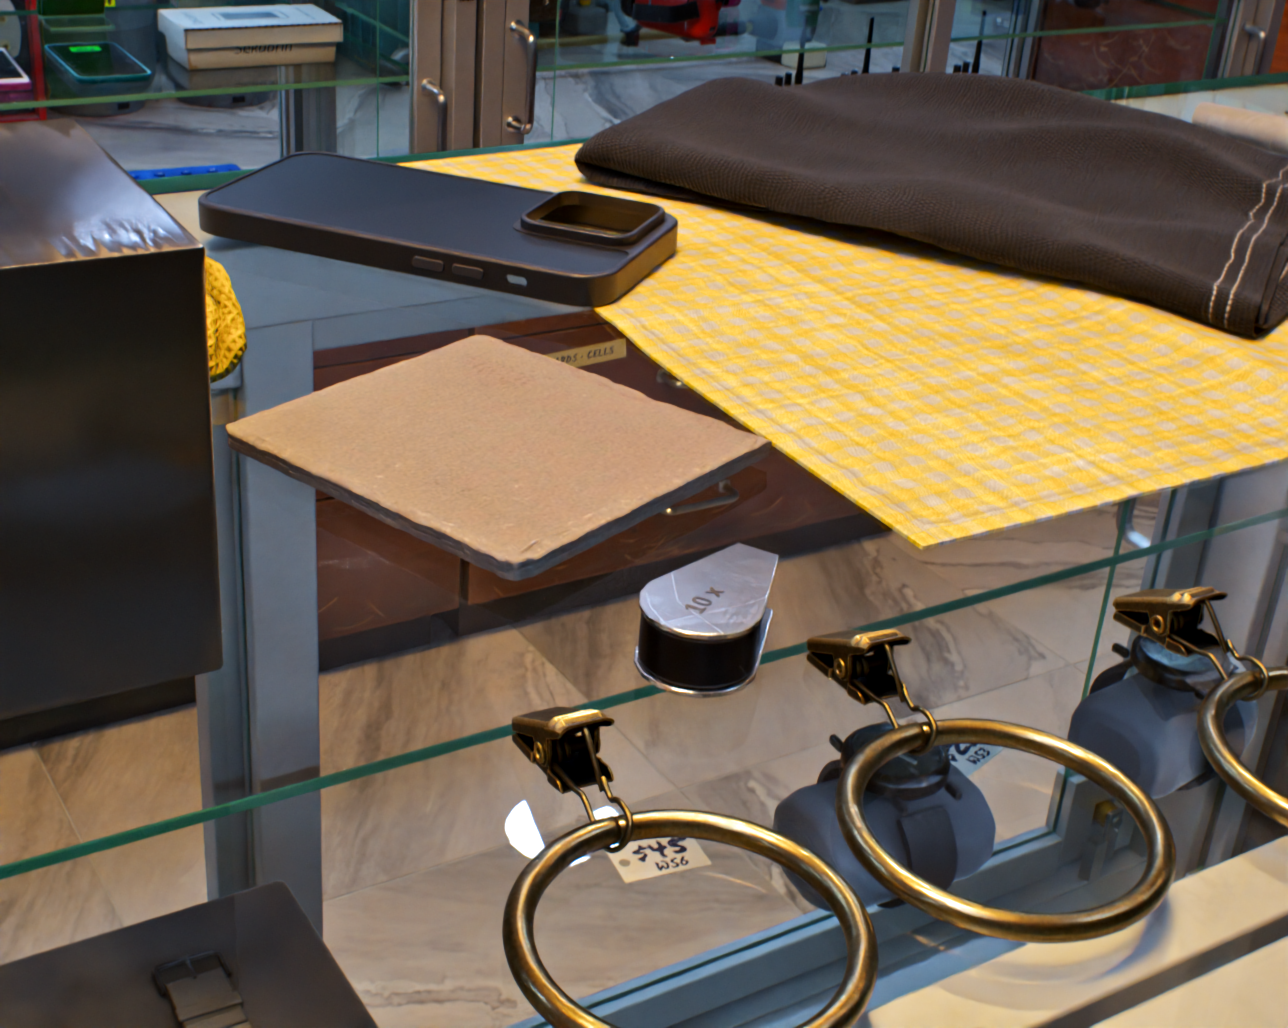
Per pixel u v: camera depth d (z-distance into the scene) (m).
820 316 0.544
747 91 0.725
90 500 0.315
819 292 0.565
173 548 0.328
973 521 0.425
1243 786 0.327
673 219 0.586
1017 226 0.586
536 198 0.600
